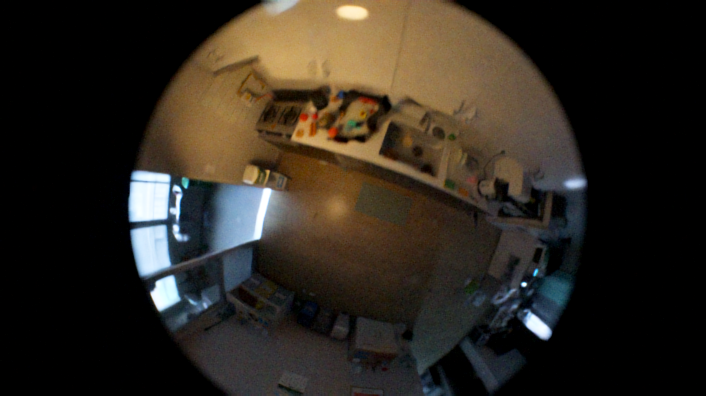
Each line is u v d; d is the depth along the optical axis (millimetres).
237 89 782
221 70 426
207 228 2229
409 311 2116
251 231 2168
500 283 1565
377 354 1360
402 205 2055
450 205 1810
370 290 2123
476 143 1087
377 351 1386
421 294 2097
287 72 587
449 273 2067
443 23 146
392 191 2051
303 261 2146
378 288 2118
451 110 575
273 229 2147
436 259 2067
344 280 2132
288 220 2130
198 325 707
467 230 2030
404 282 2099
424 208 2048
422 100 606
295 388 713
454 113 561
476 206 1267
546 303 1098
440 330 2112
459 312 2084
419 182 1364
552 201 695
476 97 400
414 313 2114
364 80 596
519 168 769
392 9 154
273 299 1740
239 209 2165
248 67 716
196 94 416
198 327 693
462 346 1954
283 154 2097
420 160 1372
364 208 2077
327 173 2082
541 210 806
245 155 1347
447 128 1115
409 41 283
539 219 812
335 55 442
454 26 137
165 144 348
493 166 1142
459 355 2128
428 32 211
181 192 1472
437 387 1431
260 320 1310
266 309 1656
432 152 1362
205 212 2104
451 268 2062
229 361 609
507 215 1385
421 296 2098
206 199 2204
